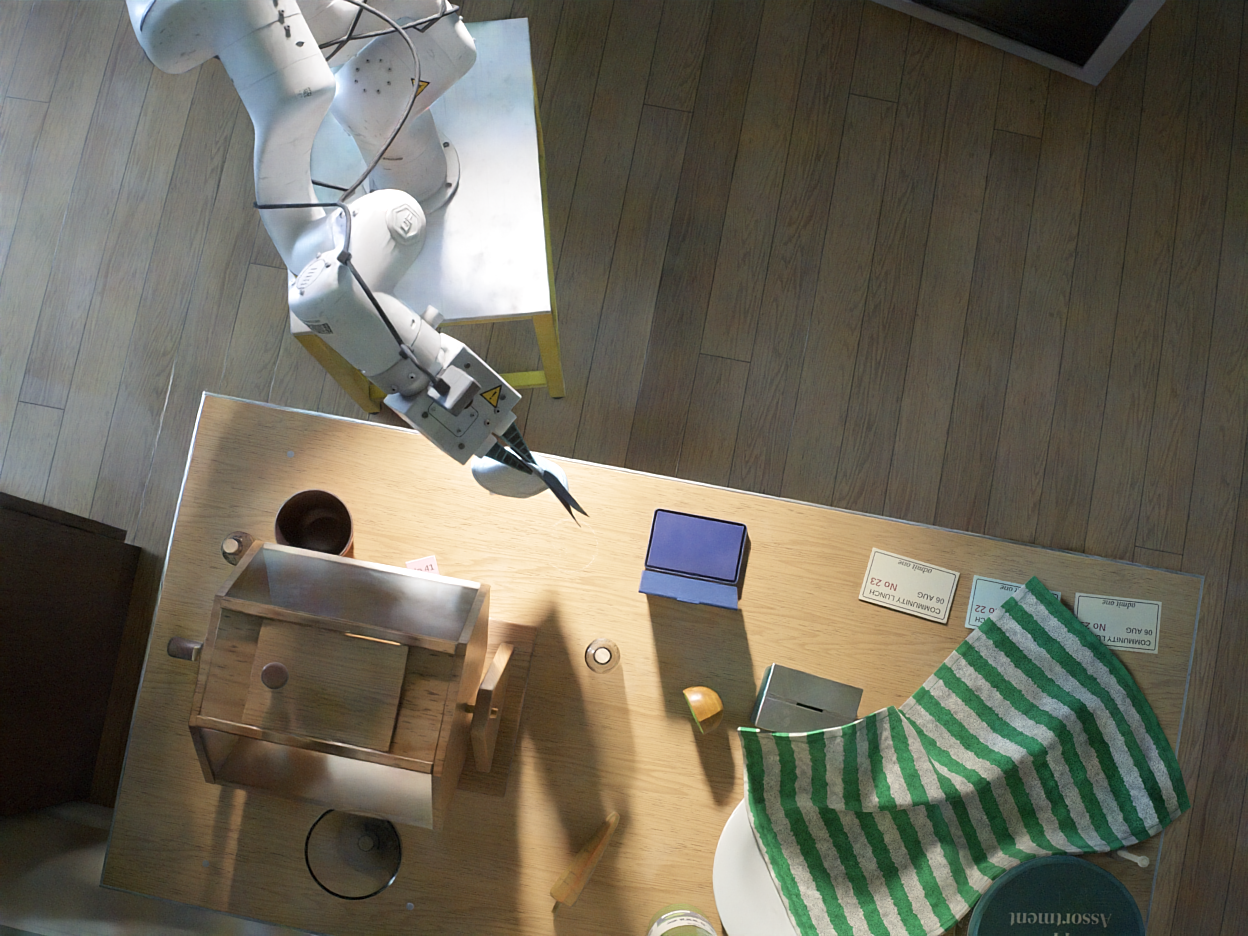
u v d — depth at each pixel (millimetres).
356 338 1333
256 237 2499
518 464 1498
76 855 1990
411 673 1427
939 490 2448
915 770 1652
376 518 1735
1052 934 1593
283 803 1692
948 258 2498
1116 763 1692
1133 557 2435
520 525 1735
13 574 1921
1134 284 2495
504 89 1905
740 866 1664
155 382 2466
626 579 1727
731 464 2452
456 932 1675
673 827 1691
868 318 2484
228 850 1685
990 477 2451
